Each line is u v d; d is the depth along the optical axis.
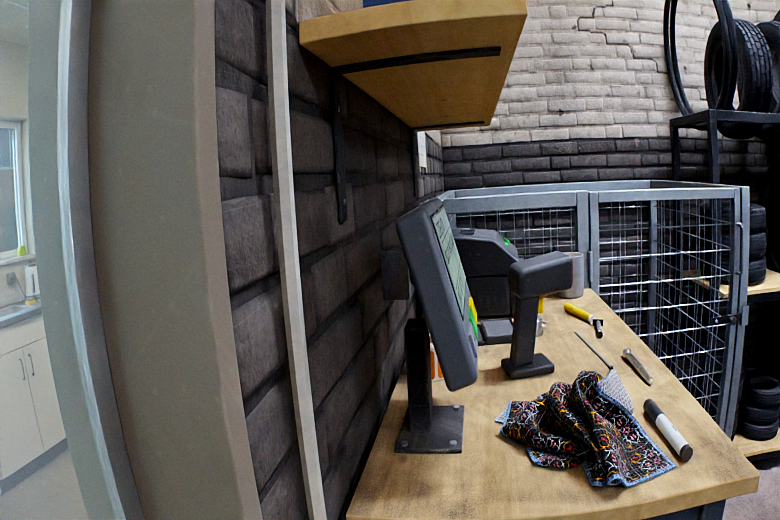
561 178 2.303
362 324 0.618
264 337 0.323
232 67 0.289
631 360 0.703
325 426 0.445
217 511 0.271
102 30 0.247
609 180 2.251
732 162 2.074
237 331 0.285
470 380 0.475
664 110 2.136
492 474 0.494
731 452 0.409
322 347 0.449
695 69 2.061
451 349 0.474
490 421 0.613
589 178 2.268
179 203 0.248
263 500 0.309
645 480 0.417
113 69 0.248
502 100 2.311
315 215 0.447
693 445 0.450
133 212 0.256
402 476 0.511
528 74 2.266
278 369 0.358
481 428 0.598
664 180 1.995
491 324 0.978
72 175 0.243
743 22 1.538
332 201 0.499
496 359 0.827
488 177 2.370
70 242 0.243
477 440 0.570
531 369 0.732
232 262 0.283
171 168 0.246
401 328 0.928
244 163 0.301
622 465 0.434
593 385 0.536
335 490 0.459
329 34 0.394
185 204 0.247
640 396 0.602
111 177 0.257
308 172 0.437
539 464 0.489
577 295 1.148
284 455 0.348
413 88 0.663
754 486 0.361
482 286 1.058
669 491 0.389
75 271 0.246
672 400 0.566
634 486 0.416
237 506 0.267
